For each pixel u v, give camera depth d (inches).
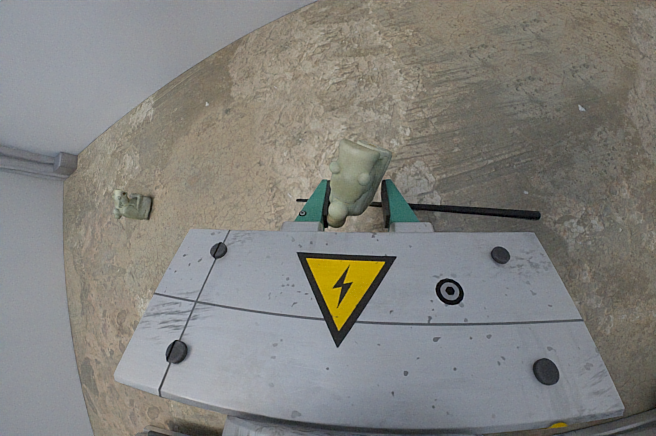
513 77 7.44
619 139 6.17
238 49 11.30
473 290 2.33
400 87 8.68
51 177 15.24
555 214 6.78
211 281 2.70
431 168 8.15
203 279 2.72
